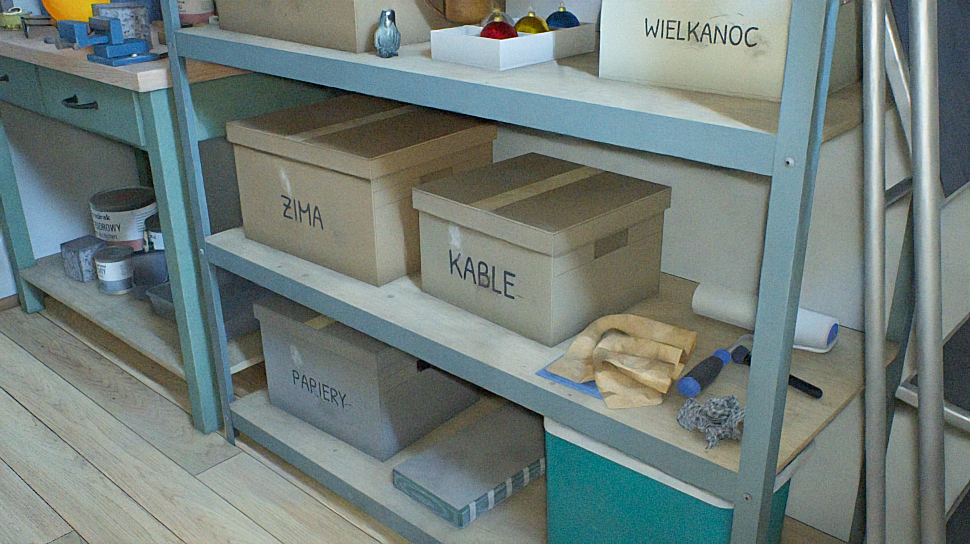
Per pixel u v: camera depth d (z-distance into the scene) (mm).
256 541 1819
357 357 1820
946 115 927
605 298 1534
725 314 1507
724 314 1509
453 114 1880
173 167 1927
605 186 1579
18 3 2660
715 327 1520
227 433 2136
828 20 903
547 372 1386
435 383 1965
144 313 2462
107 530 1858
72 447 2139
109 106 1970
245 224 1928
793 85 936
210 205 2923
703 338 1484
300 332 1924
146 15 2022
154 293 2462
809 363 1402
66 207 2923
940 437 937
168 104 1882
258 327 2363
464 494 1710
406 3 1536
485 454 1829
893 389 1462
